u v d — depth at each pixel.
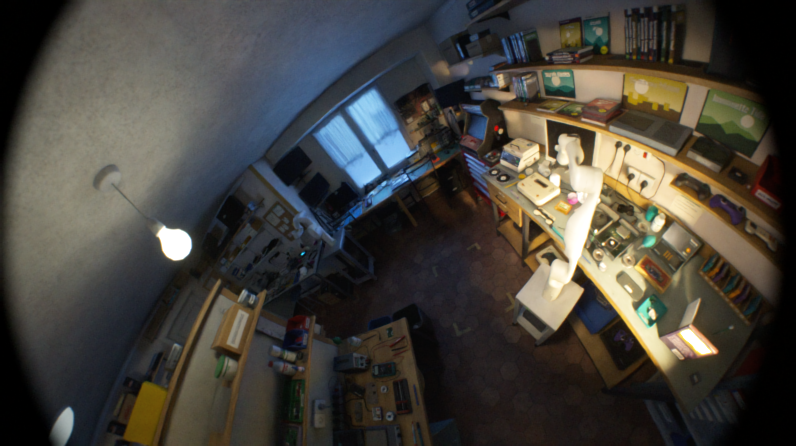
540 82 0.779
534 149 1.071
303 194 2.449
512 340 1.205
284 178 2.213
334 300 2.738
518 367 1.039
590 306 0.839
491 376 1.116
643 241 0.388
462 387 1.180
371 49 1.337
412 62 1.879
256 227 2.079
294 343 0.889
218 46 0.247
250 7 0.211
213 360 0.490
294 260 2.468
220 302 0.668
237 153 1.156
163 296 1.239
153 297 0.985
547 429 0.611
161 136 0.294
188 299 1.709
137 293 0.595
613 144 0.502
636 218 0.465
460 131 2.277
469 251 2.051
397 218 3.334
